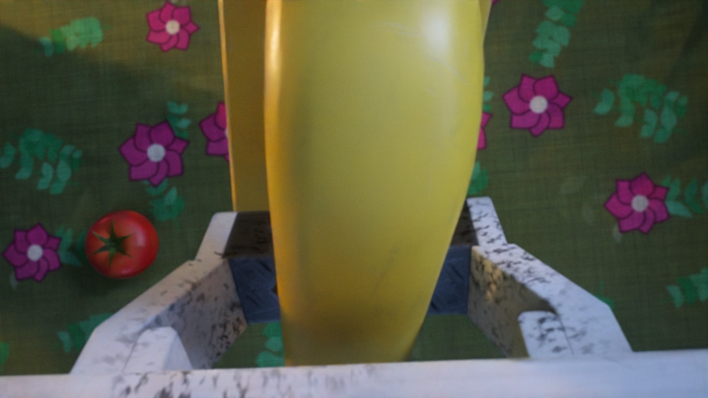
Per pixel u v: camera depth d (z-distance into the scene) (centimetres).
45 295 45.9
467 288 9.6
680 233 43.8
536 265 8.3
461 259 9.1
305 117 5.5
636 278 43.9
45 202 46.2
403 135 5.5
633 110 44.3
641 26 44.4
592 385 5.5
